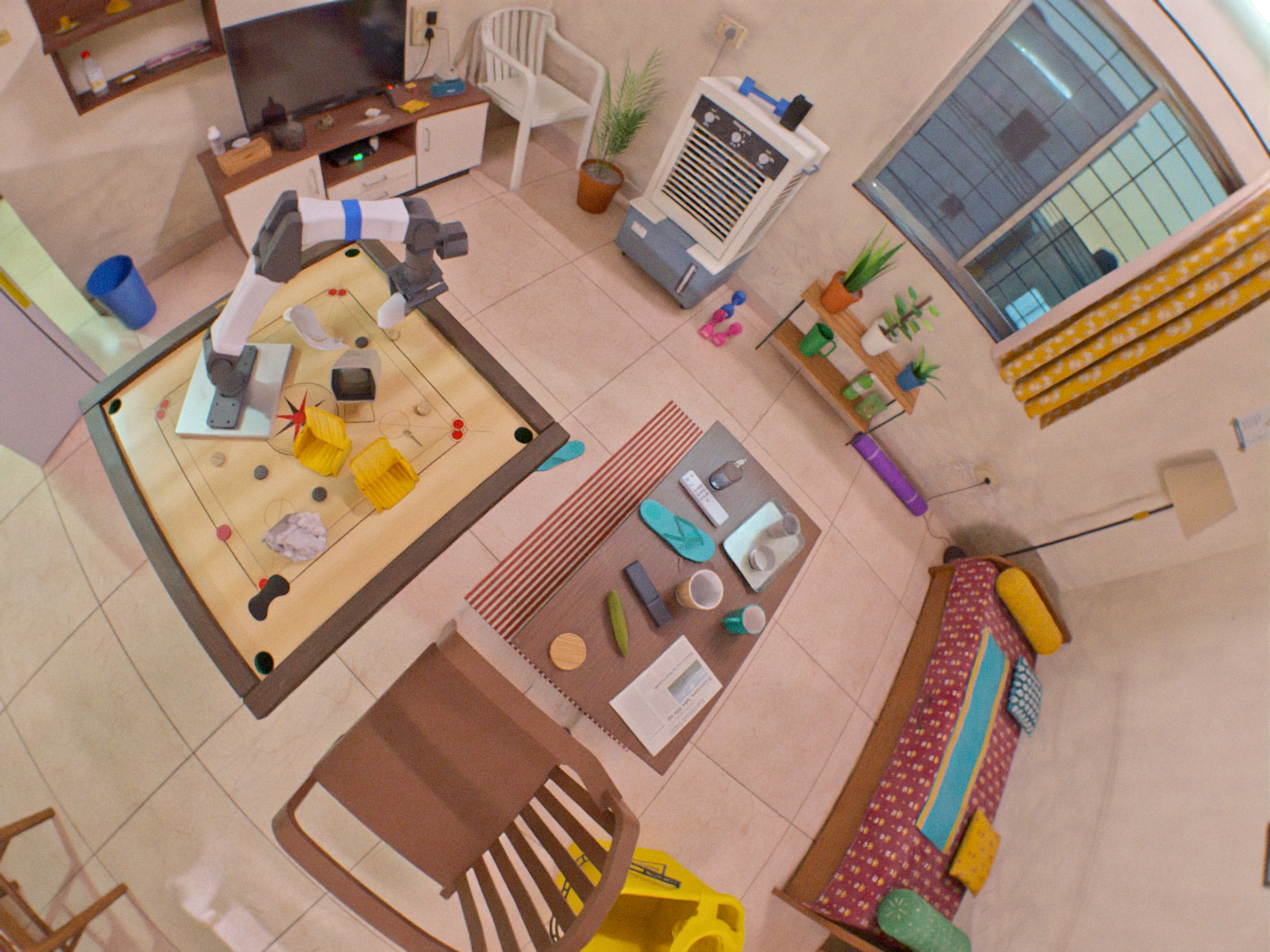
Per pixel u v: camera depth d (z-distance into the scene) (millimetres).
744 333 2286
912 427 2136
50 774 654
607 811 707
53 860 538
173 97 892
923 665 1698
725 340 2146
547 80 2000
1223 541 1055
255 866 848
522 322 1853
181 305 1355
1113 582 1616
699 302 2136
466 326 1759
